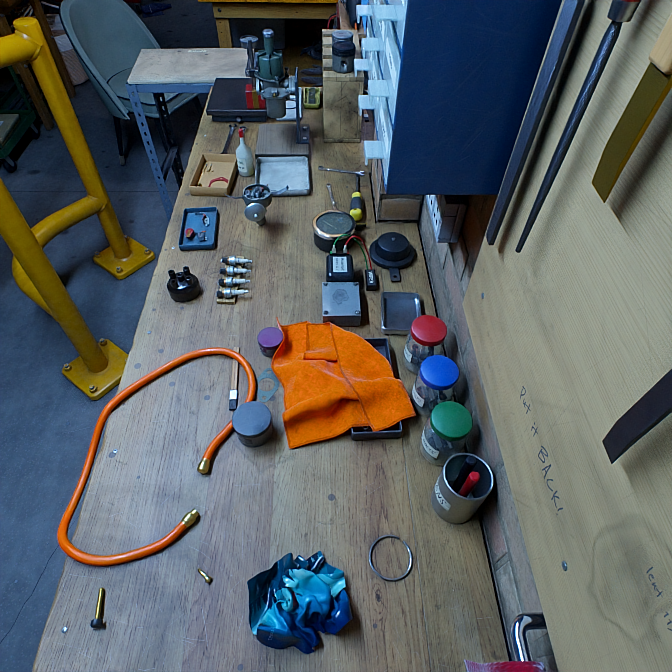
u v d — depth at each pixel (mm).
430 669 639
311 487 793
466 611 683
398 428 857
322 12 2566
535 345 499
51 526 1618
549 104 463
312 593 661
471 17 474
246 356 961
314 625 663
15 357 2056
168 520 756
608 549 374
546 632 553
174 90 1737
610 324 369
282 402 895
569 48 425
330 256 1075
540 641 570
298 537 743
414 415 850
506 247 574
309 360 914
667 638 311
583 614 411
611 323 368
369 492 790
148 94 2578
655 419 287
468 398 836
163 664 638
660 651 317
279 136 1460
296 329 1005
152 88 1729
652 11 319
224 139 1486
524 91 531
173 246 1166
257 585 674
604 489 379
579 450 415
